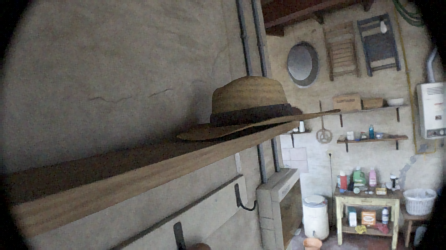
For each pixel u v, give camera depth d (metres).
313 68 2.773
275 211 0.743
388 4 2.226
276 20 1.249
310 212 2.658
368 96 2.534
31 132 0.256
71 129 0.303
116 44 0.378
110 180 0.143
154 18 0.459
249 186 0.748
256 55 0.917
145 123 0.418
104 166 0.197
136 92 0.407
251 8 0.931
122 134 0.375
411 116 2.255
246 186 0.730
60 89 0.293
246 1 0.894
